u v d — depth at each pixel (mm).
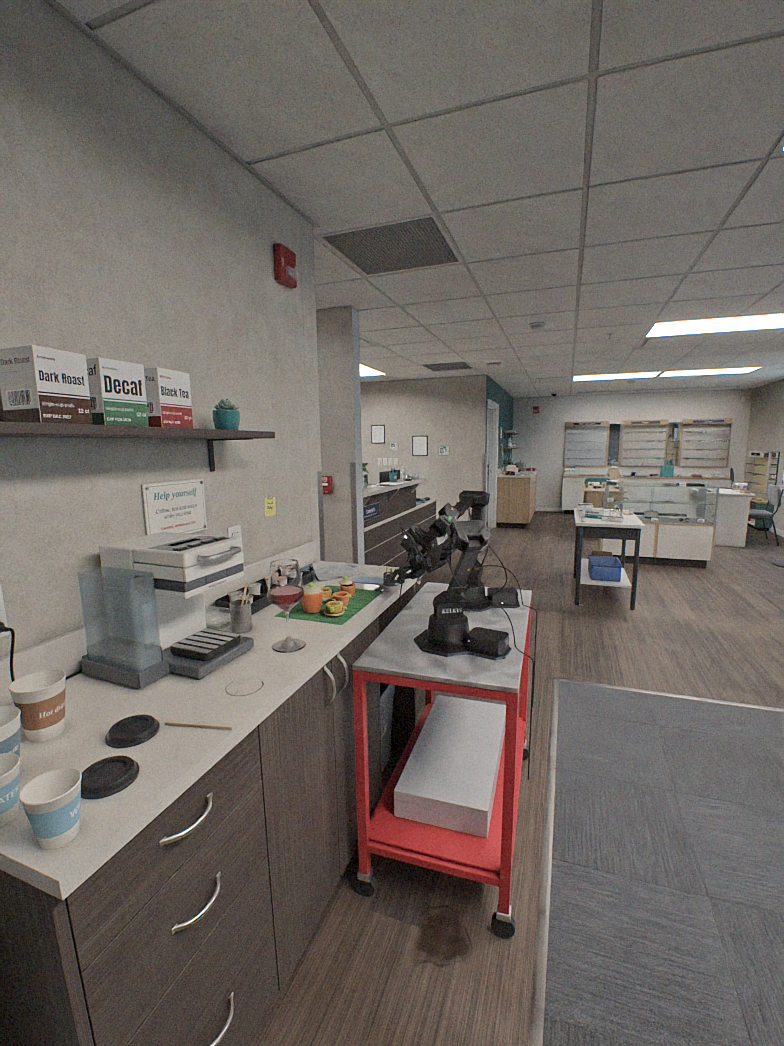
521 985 1224
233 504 1686
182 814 807
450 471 7073
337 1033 1123
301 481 2116
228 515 1663
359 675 1356
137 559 1099
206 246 1498
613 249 2397
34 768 783
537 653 3243
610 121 1428
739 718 2421
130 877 708
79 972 636
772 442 7616
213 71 1215
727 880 1510
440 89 1295
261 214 1753
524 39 1128
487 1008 1172
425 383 6992
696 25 1081
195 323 1472
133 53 1147
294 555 2043
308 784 1229
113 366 1048
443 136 1501
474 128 1463
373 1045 1098
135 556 1100
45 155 1019
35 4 973
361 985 1230
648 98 1327
